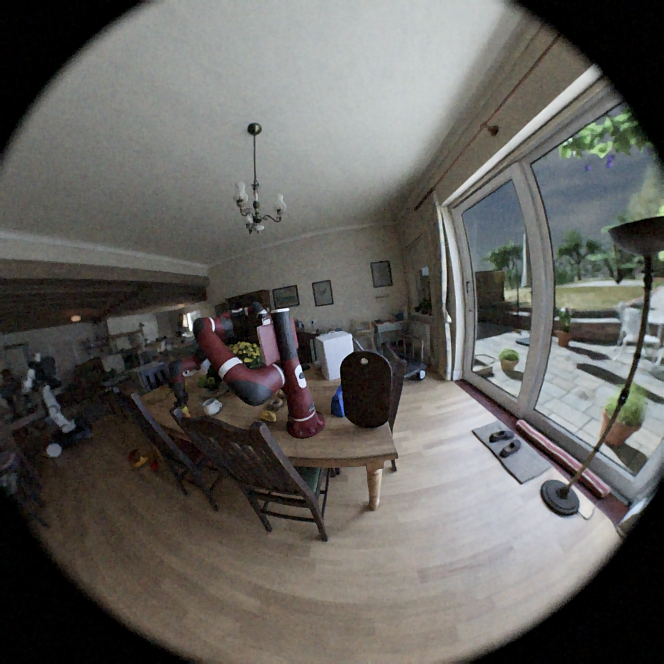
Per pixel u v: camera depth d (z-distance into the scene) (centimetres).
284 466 36.1
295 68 36.5
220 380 110.5
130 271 159.7
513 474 46.3
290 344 63.8
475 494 49.5
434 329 227.4
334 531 53.1
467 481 59.9
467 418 112.4
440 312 186.1
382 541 43.2
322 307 343.4
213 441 39.5
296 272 337.8
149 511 40.9
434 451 93.8
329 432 64.4
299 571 31.2
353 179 163.7
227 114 56.4
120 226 103.0
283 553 40.2
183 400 70.0
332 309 341.8
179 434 61.7
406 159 124.8
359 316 337.7
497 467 57.5
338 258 323.7
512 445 63.8
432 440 105.0
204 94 36.4
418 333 272.0
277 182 150.6
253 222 93.8
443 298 176.2
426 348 244.2
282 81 43.7
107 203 66.3
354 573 29.3
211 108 47.5
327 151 115.2
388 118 76.5
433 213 153.3
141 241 152.3
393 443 51.3
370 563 33.0
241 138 80.9
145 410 48.1
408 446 107.4
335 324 346.0
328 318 345.7
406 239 269.9
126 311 364.2
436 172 129.2
